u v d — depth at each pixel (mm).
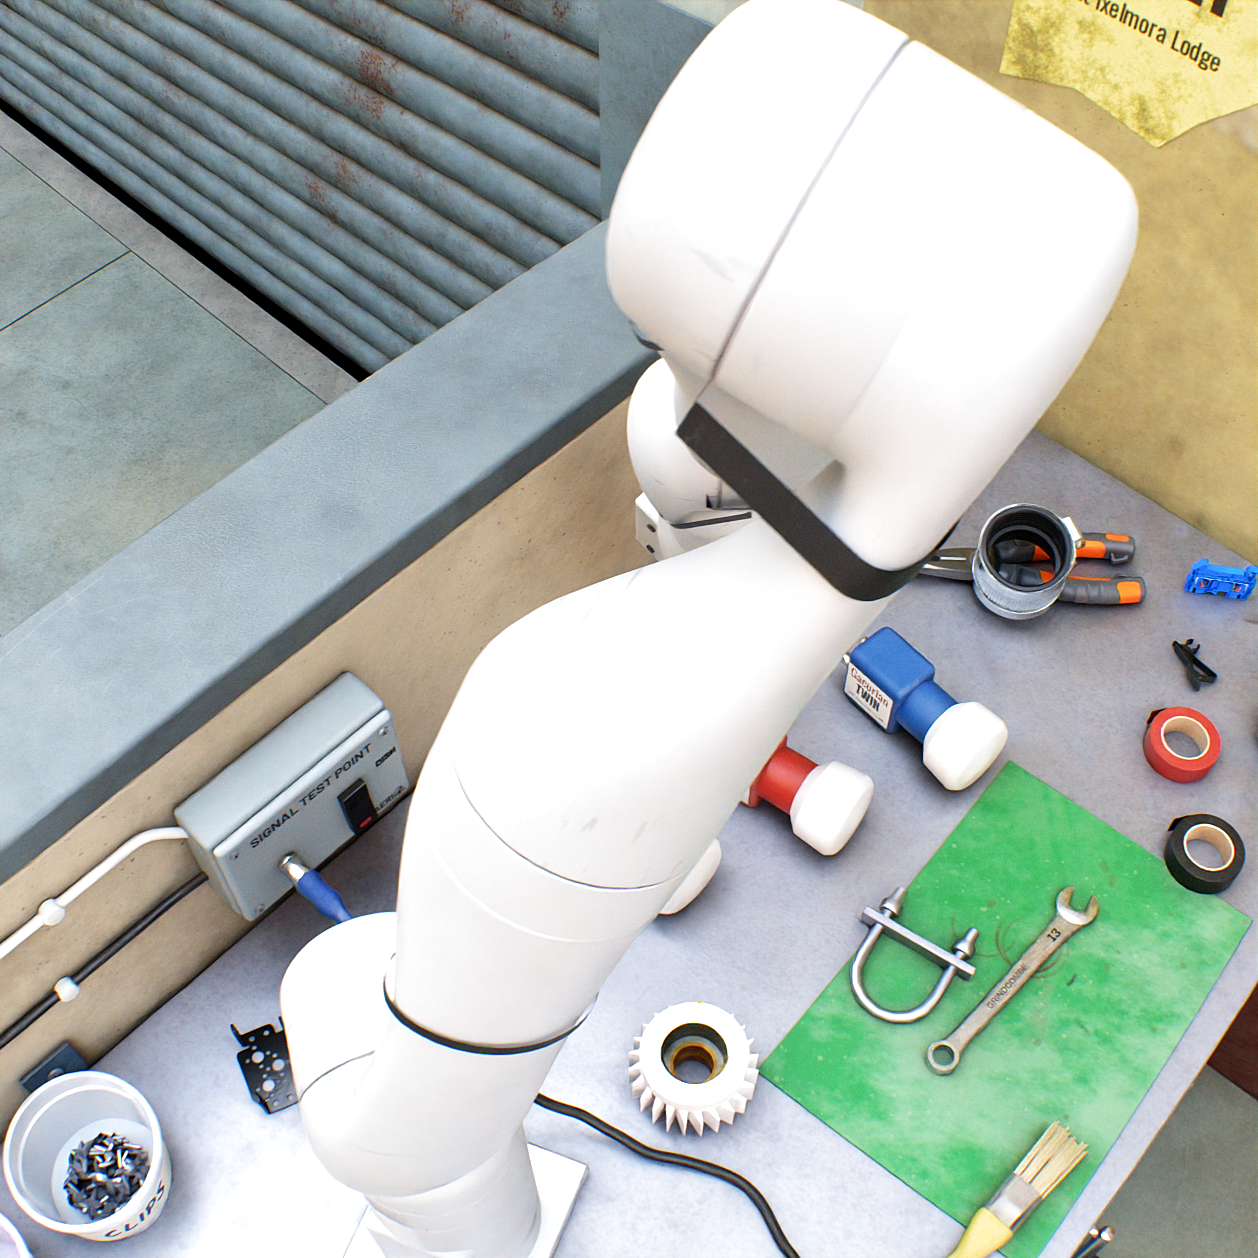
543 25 1582
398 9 1772
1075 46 1033
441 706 997
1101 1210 829
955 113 297
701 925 955
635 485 1048
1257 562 1193
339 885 965
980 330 291
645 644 389
